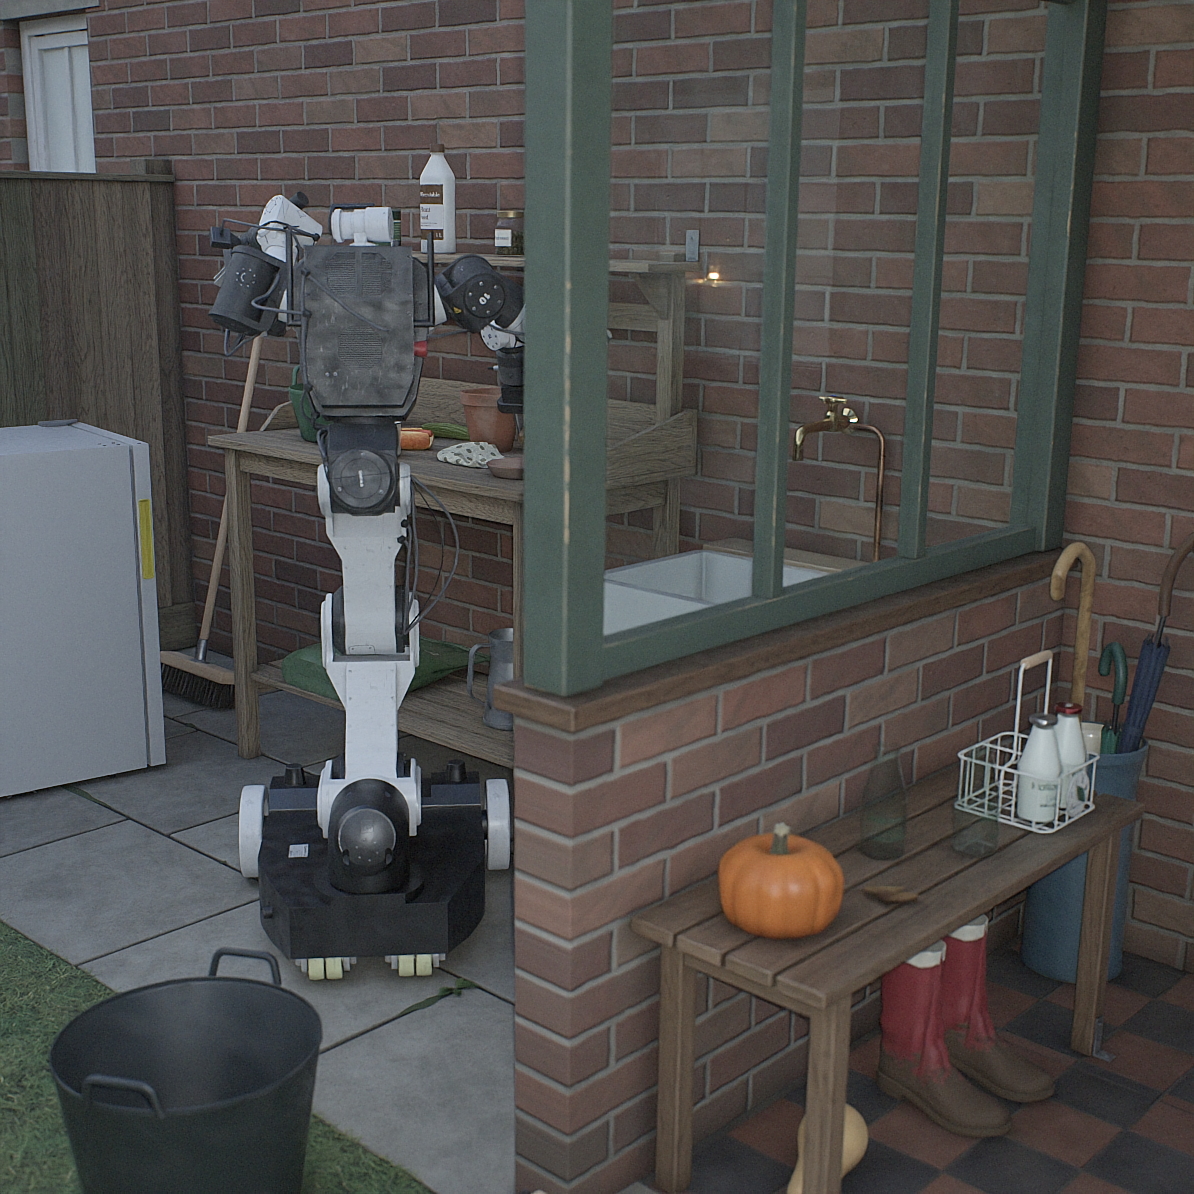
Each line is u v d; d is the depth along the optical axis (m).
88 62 5.334
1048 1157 2.468
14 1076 2.679
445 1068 2.721
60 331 4.772
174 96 4.882
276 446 3.885
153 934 3.207
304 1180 2.403
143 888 3.421
